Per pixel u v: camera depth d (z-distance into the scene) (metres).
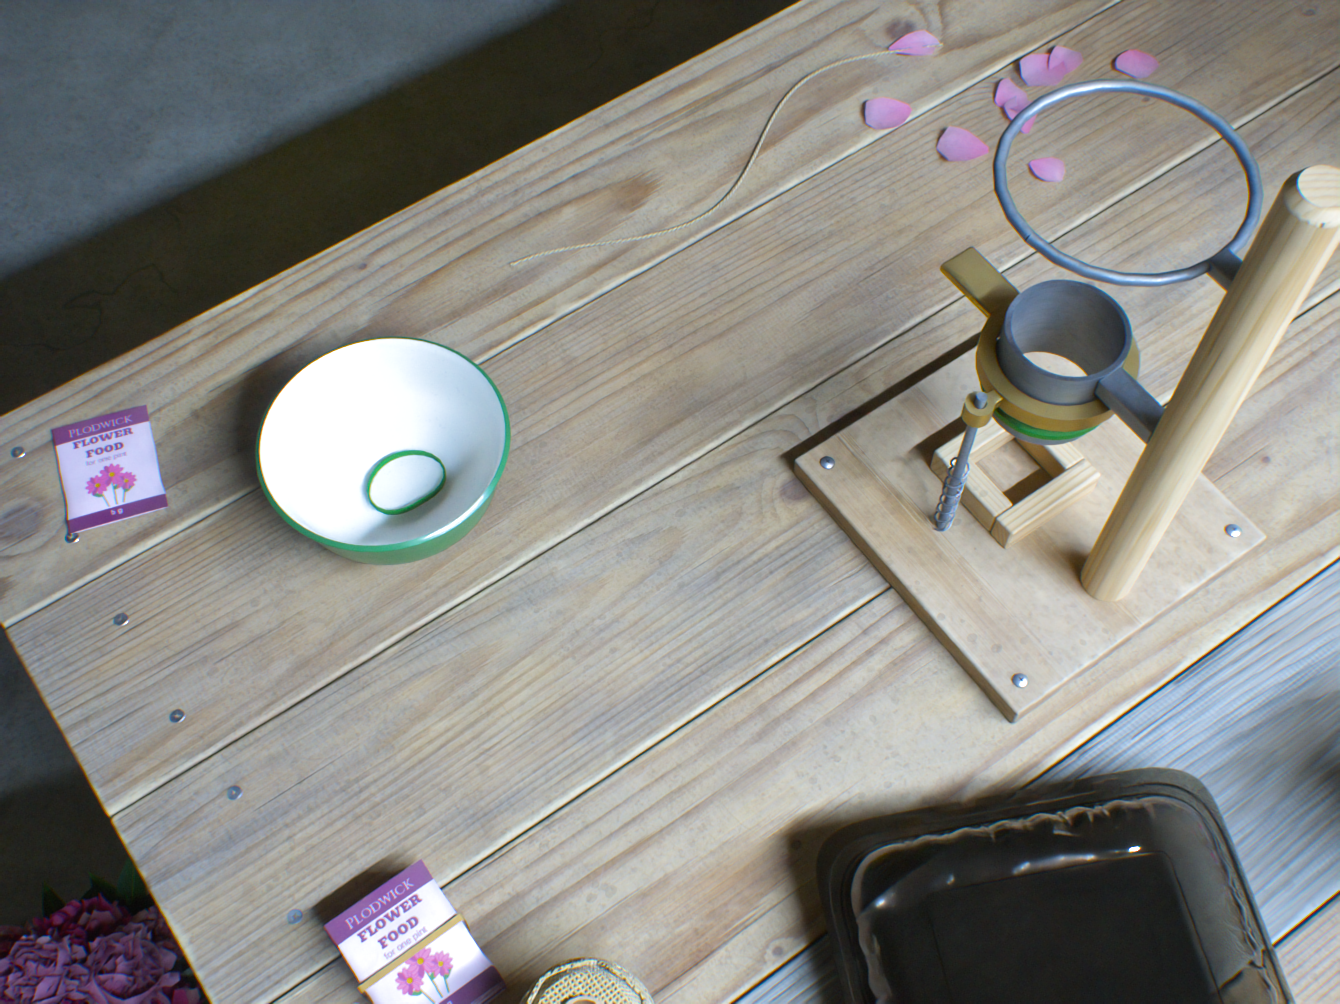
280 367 1.027
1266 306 0.663
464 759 0.895
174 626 0.937
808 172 1.106
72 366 2.107
